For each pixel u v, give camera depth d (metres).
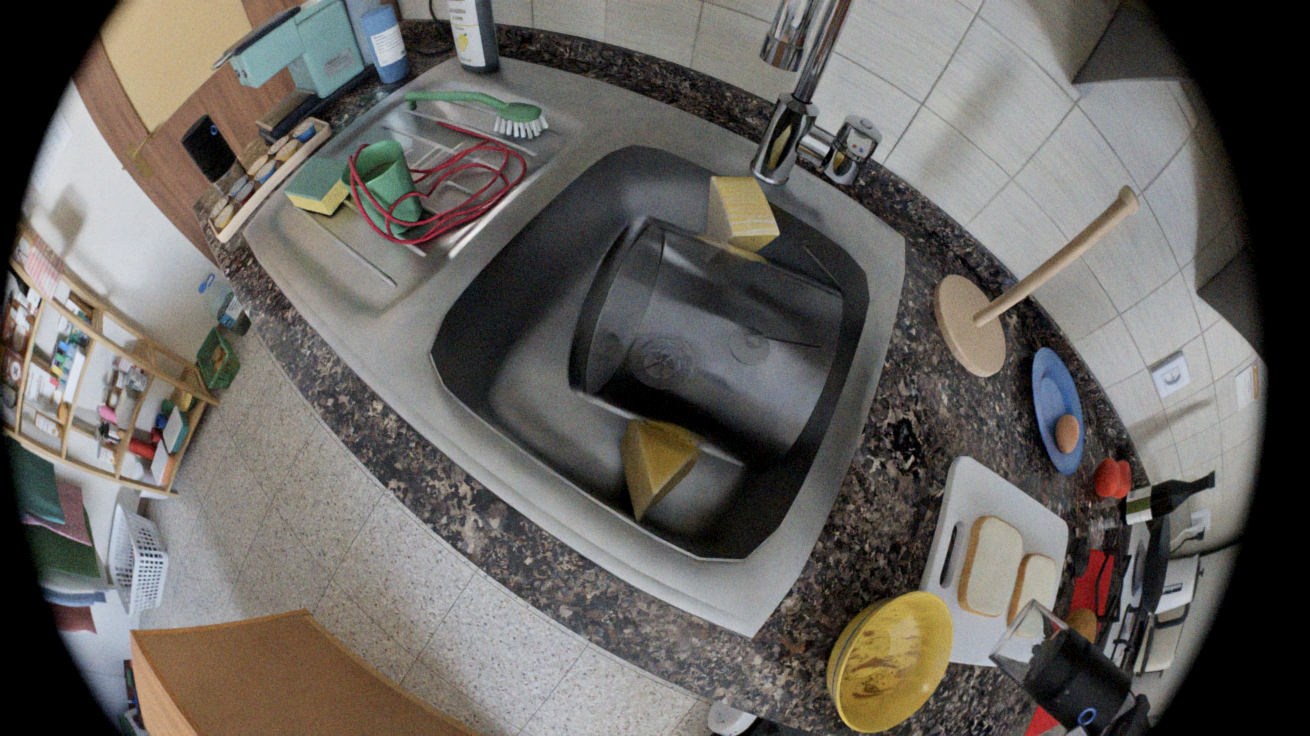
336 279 0.338
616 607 0.253
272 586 0.866
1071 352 0.350
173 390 0.942
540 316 0.486
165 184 0.516
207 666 0.298
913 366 0.345
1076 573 0.249
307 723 0.411
